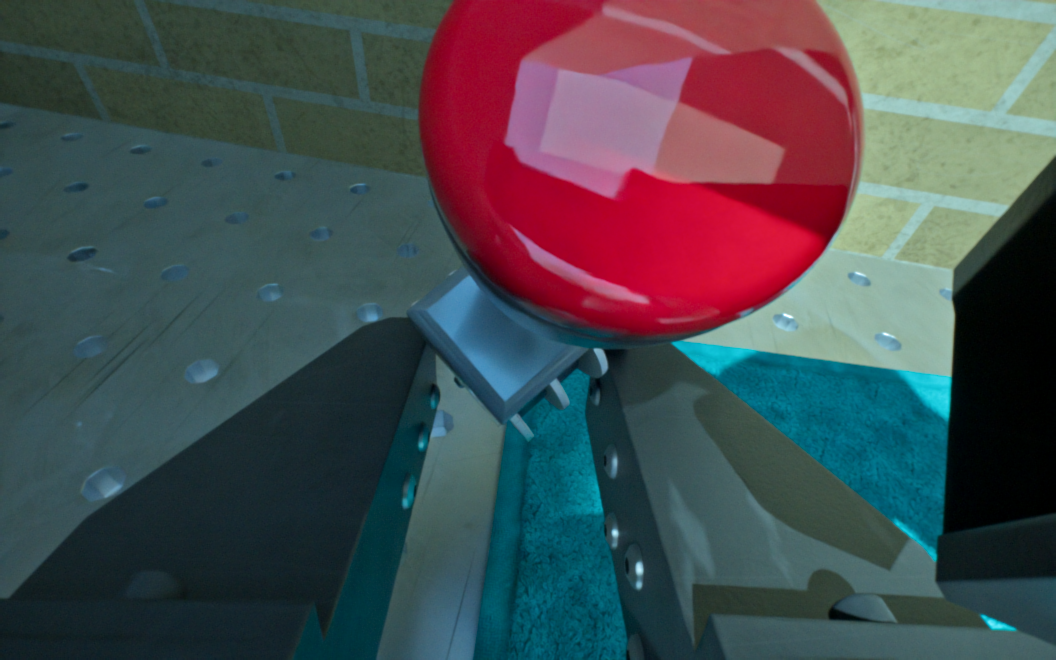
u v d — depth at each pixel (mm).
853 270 287
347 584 55
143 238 257
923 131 427
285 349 212
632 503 75
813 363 225
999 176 439
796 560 60
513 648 138
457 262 264
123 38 514
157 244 255
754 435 81
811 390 214
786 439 80
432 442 186
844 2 378
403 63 475
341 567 56
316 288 241
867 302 267
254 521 61
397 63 476
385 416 80
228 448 72
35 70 562
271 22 473
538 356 70
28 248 245
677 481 70
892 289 277
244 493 65
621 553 81
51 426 179
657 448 76
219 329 217
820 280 277
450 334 70
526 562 154
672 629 56
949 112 413
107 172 298
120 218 268
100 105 577
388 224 283
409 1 437
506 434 186
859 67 404
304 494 65
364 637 64
